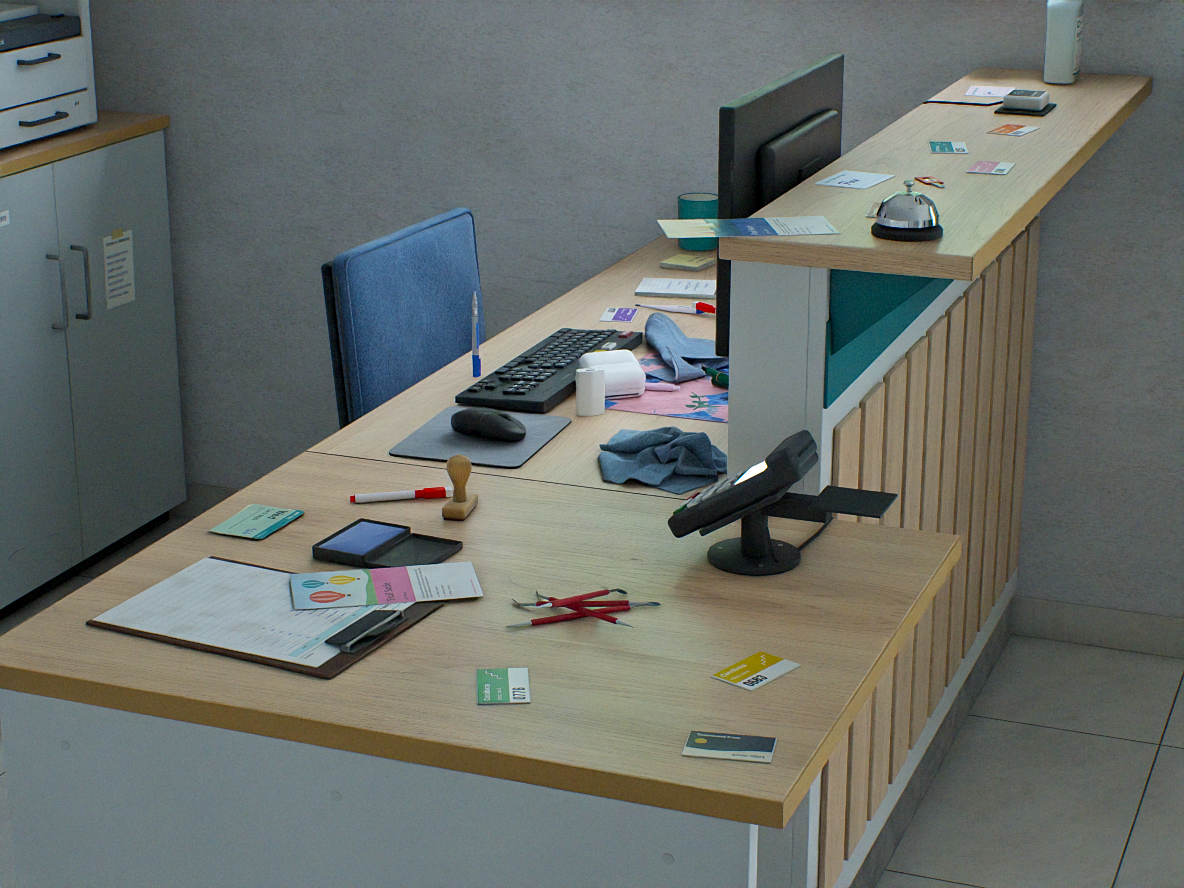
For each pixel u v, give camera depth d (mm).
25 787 2335
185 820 2267
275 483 2848
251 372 4733
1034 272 3934
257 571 2536
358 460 2937
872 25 4016
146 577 2533
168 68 4588
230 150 4591
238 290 4684
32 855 2360
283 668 2283
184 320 4757
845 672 2276
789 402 2696
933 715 3571
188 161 4636
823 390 2676
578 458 2944
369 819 2180
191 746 2236
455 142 4394
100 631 2381
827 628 2387
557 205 4353
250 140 4566
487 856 2140
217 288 4702
